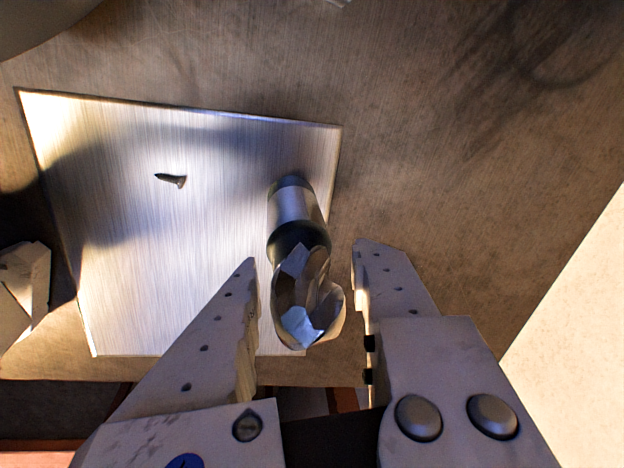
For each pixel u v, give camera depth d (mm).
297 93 142
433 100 151
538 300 228
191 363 65
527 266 211
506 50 144
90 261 171
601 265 194
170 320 197
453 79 147
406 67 142
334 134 153
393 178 168
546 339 223
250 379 78
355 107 148
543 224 195
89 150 143
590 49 148
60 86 130
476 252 200
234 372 62
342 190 168
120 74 131
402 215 180
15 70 126
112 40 125
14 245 157
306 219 113
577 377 200
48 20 80
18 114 133
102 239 165
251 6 125
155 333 201
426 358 51
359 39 135
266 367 229
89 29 122
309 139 152
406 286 84
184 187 157
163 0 121
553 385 214
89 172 148
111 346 201
